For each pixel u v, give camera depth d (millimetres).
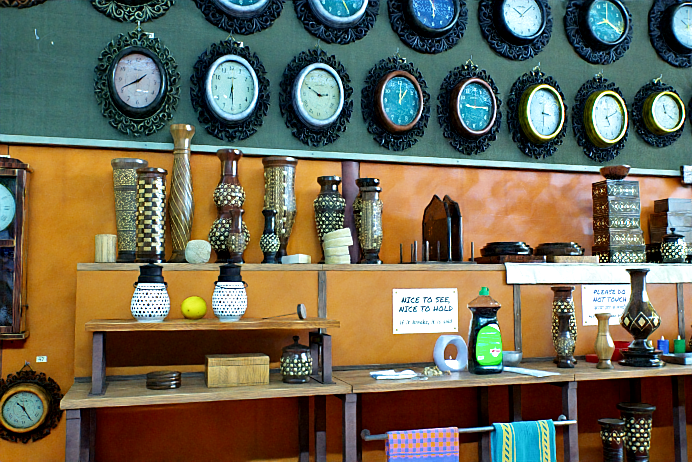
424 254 2561
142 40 2328
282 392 1791
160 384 1792
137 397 1684
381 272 2243
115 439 2249
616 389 2840
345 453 1843
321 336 1924
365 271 2227
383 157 2573
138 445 2269
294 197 2346
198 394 1727
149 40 2334
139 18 2340
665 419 2901
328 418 2468
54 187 2255
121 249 2171
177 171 2247
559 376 2042
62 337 2226
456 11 2646
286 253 2335
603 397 2819
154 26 2380
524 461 1931
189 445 2317
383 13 2645
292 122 2472
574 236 2839
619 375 2105
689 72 3072
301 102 2435
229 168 2278
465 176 2711
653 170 2941
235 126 2406
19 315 2098
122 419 2261
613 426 2291
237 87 2390
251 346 2098
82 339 1956
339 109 2475
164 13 2372
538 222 2793
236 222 2163
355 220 2434
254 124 2437
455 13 2646
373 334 2218
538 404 2726
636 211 2659
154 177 2072
